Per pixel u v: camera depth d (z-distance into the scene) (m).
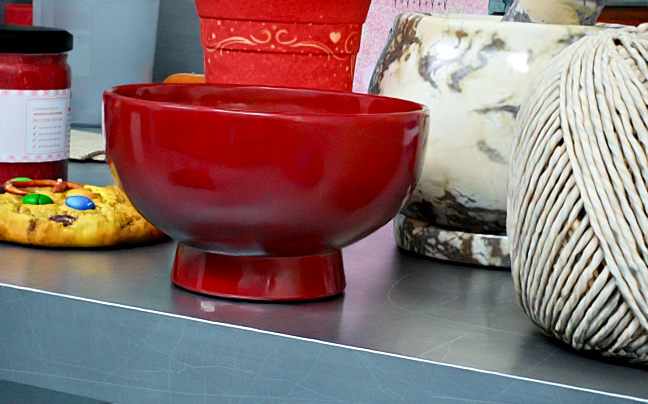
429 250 0.664
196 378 0.534
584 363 0.500
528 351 0.512
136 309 0.542
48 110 0.773
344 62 0.657
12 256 0.621
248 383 0.524
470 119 0.630
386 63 0.666
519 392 0.478
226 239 0.549
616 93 0.479
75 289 0.566
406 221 0.676
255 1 0.635
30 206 0.649
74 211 0.647
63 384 0.561
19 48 0.758
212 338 0.529
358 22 0.658
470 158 0.632
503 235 0.650
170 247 0.661
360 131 0.534
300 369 0.514
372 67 0.805
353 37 0.658
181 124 0.530
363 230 0.560
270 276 0.561
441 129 0.636
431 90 0.639
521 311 0.573
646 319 0.480
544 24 0.633
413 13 0.697
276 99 0.639
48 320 0.561
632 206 0.474
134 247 0.656
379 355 0.500
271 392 0.520
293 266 0.563
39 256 0.624
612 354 0.497
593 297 0.489
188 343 0.534
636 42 0.490
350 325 0.534
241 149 0.525
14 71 0.760
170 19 1.244
